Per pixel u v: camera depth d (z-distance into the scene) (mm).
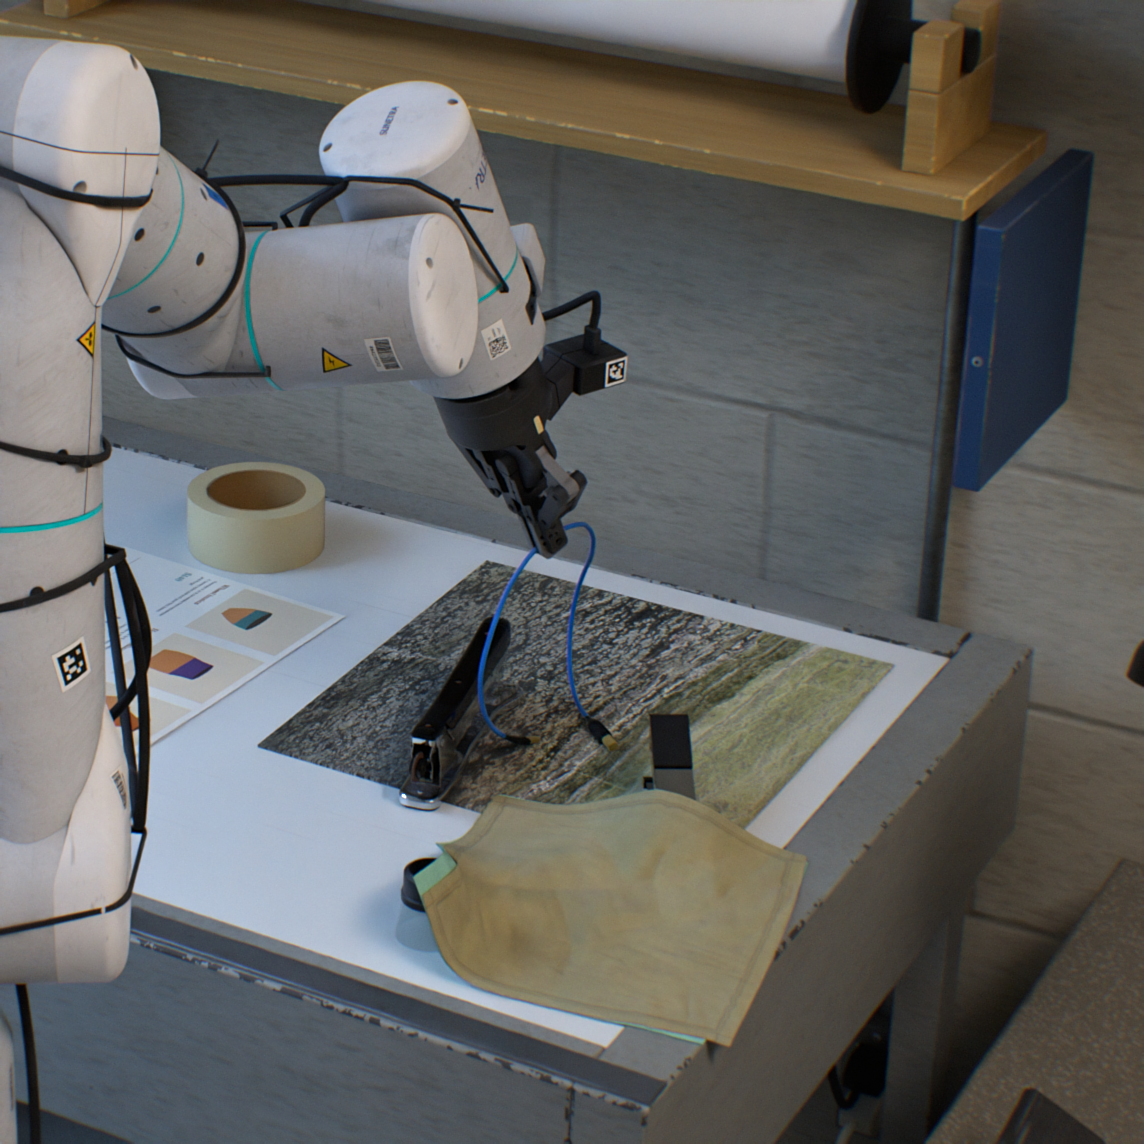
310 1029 2024
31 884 1687
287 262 1969
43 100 1599
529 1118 1959
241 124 2789
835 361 2578
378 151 1992
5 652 1660
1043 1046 2293
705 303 2619
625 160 2610
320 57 2542
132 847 2183
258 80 2519
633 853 2153
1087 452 2495
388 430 2825
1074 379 2479
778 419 2623
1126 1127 2206
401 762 2288
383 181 1974
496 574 2566
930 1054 2585
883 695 2392
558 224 2663
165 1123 2120
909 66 2457
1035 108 2417
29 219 1617
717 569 2579
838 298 2557
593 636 2469
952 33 2265
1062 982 2368
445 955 2032
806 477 2629
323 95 2494
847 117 2416
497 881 2115
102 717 1712
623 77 2502
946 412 2517
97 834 1693
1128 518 2497
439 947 2030
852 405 2584
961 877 2421
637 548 2614
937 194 2263
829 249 2546
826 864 2168
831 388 2588
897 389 2559
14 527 1643
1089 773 2593
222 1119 2092
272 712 2359
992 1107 2225
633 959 2059
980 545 2571
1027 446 2519
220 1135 2098
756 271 2585
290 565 2572
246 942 2073
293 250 1973
